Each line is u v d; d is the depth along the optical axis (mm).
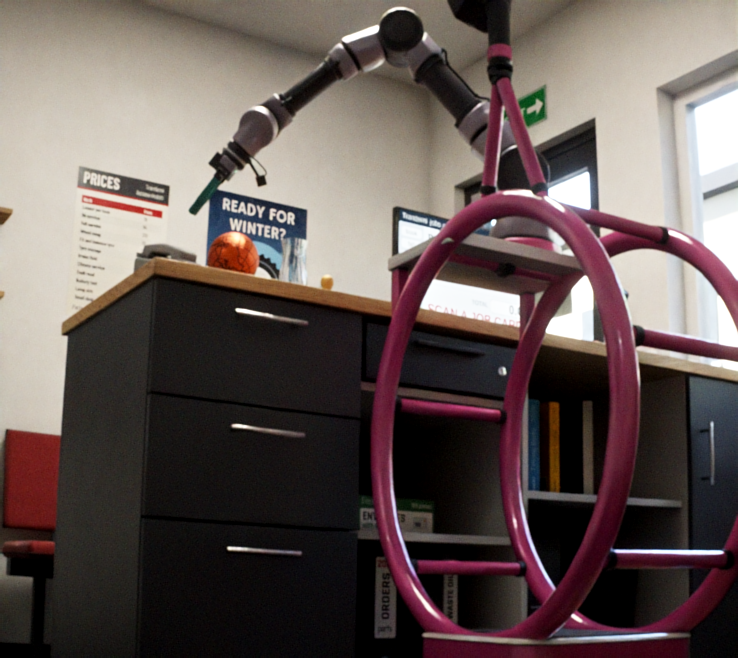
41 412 4122
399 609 2688
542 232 2298
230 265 2532
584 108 4433
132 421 2163
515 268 2244
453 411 2358
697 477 2924
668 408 3021
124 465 2174
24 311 4150
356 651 2472
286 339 2285
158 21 4688
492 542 2541
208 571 2099
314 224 4962
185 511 2095
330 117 5112
